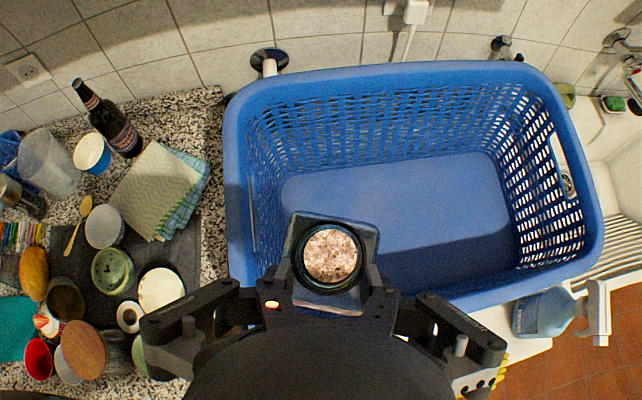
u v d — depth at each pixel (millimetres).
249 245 438
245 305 160
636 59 503
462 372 107
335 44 613
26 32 426
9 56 459
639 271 582
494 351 107
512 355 570
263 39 585
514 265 619
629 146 815
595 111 739
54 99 615
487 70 500
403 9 528
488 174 697
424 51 639
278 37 584
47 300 514
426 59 662
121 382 537
